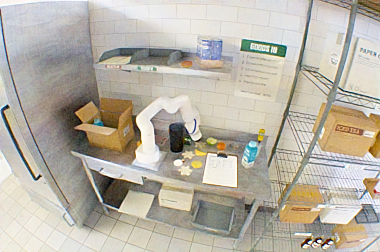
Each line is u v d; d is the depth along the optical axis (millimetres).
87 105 1322
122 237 1538
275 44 1065
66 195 1264
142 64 1008
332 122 777
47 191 1172
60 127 1168
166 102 1125
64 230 1472
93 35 1297
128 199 1700
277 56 1098
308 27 934
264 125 1370
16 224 1347
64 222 1550
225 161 1268
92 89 1463
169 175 1137
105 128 1176
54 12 897
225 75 922
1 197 1561
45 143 1042
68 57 1129
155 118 1545
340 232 1272
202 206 1680
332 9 864
